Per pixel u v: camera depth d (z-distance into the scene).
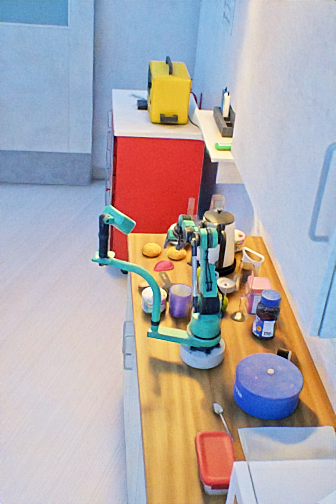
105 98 4.886
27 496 2.662
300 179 1.337
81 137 4.886
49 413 3.056
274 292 2.168
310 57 1.289
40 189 4.994
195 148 3.616
